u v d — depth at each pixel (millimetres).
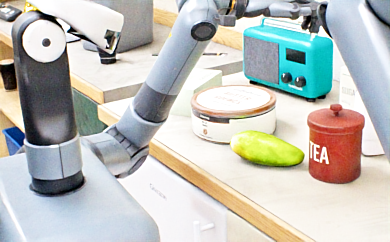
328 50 1558
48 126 730
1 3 3133
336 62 1725
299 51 1557
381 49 641
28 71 704
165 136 1430
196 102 1409
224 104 1388
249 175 1227
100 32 687
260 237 1114
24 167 830
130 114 1218
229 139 1362
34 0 710
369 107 657
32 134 730
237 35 2082
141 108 1201
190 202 1327
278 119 1495
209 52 2084
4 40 2500
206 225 1255
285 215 1079
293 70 1590
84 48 2188
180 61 1115
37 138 729
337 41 673
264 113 1366
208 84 1575
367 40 645
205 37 1078
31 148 735
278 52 1614
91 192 755
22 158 858
